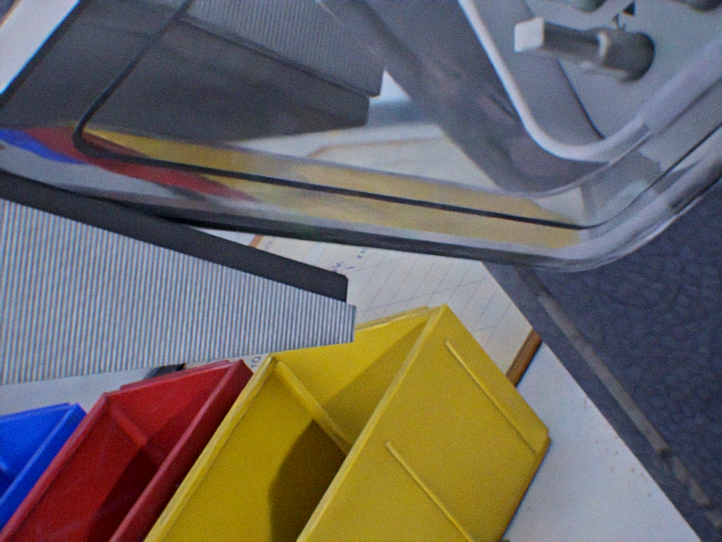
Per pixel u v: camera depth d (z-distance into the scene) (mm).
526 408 754
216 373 835
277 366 806
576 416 766
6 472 993
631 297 392
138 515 772
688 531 658
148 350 108
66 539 867
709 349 391
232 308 114
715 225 364
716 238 367
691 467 422
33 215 103
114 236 107
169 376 862
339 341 121
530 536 720
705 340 390
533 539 718
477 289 902
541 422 759
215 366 835
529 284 405
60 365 103
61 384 1184
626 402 418
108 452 891
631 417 420
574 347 412
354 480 684
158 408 879
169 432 890
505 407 746
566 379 794
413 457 707
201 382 846
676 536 661
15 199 103
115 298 107
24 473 885
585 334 408
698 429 411
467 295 904
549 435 768
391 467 698
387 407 703
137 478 899
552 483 739
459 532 715
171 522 749
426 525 704
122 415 898
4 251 101
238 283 114
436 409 720
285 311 117
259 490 787
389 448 698
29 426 948
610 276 390
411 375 715
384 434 699
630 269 386
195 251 113
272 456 796
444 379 726
